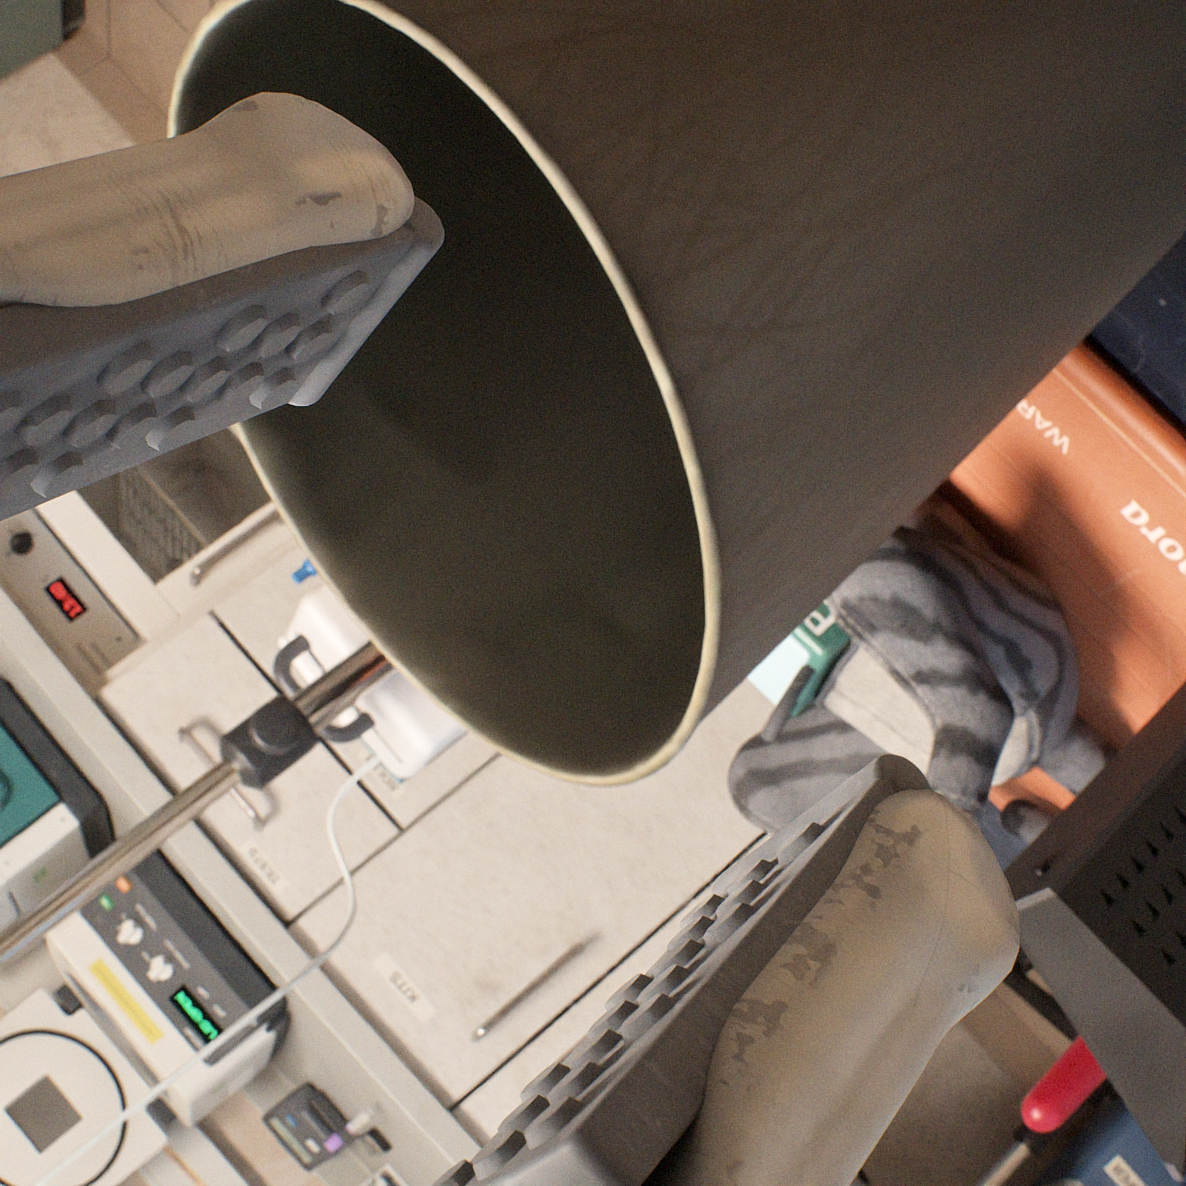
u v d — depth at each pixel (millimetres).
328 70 493
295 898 2109
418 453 592
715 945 90
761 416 387
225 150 96
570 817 2215
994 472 776
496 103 347
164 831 1064
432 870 2155
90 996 2357
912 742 782
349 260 97
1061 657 746
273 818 2143
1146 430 691
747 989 83
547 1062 2087
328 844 2143
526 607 586
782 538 414
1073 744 786
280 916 2111
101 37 3228
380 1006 2077
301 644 1197
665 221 362
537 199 593
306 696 1109
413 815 2178
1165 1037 486
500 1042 2086
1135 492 714
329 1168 2541
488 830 2188
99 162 90
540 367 606
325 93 502
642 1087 76
